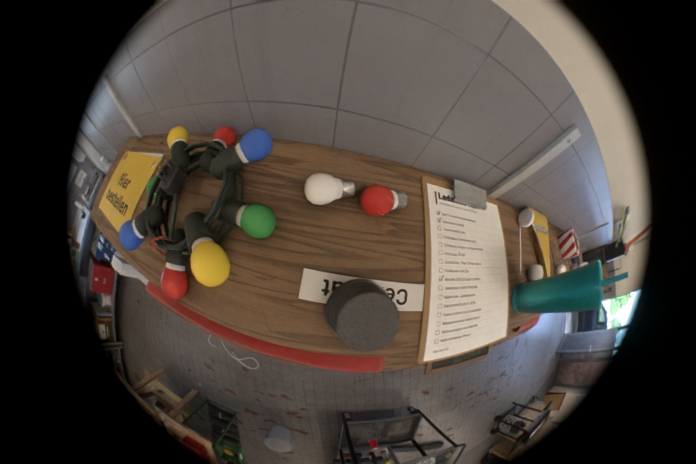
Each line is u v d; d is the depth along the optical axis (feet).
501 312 0.723
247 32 0.328
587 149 0.381
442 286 0.734
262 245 0.665
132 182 0.522
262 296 0.582
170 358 2.090
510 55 0.289
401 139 0.839
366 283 0.621
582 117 0.273
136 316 2.025
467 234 0.887
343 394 3.414
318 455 1.723
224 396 2.285
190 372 2.223
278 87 0.601
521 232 1.051
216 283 0.392
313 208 0.781
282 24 0.332
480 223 0.945
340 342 0.571
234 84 0.549
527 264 0.937
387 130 0.799
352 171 0.908
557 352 4.248
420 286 0.721
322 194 0.691
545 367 3.955
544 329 5.310
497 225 0.980
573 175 0.607
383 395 3.549
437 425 2.849
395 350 0.589
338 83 0.589
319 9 0.295
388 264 0.746
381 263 0.742
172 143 0.509
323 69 0.529
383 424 2.562
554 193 0.857
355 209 0.822
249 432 1.692
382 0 0.258
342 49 0.447
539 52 0.202
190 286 0.496
